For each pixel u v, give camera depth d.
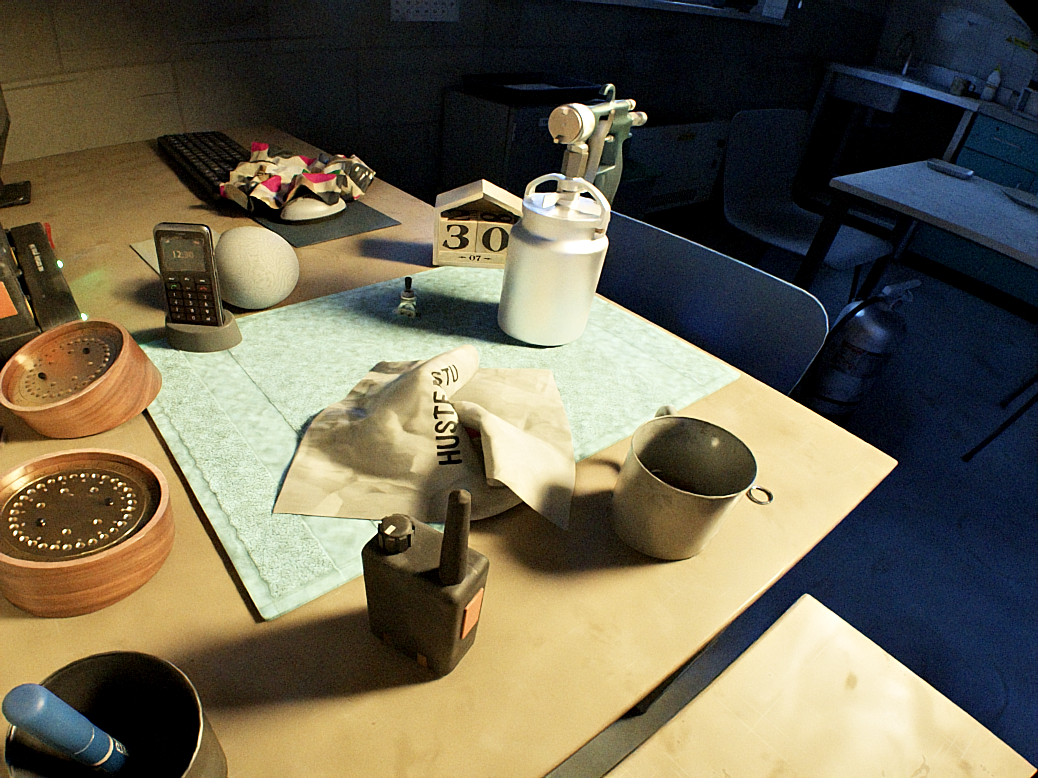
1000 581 1.255
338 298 0.672
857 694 0.301
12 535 0.333
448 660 0.317
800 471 0.500
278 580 0.375
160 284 0.680
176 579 0.374
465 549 0.255
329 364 0.569
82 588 0.331
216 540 0.401
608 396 0.559
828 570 1.268
